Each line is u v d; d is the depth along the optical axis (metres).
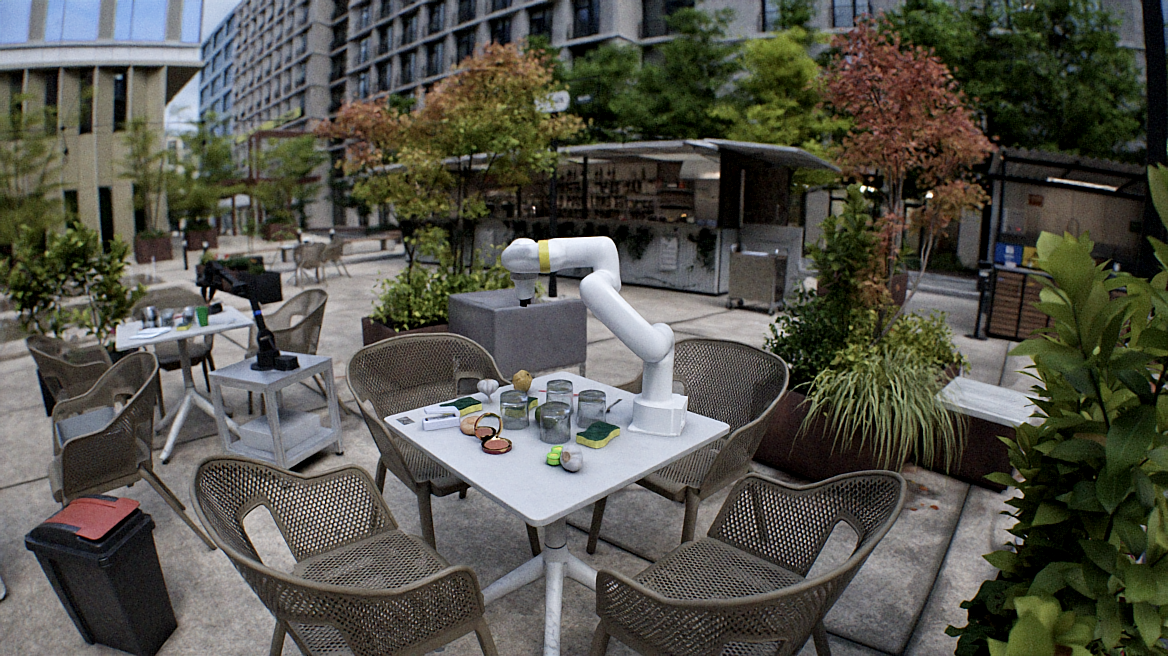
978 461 2.483
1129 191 6.034
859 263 2.893
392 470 1.878
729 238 8.388
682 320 6.553
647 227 8.847
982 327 6.798
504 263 1.419
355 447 2.969
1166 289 4.820
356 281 9.783
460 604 1.172
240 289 2.447
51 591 1.424
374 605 0.887
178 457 2.656
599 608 1.136
